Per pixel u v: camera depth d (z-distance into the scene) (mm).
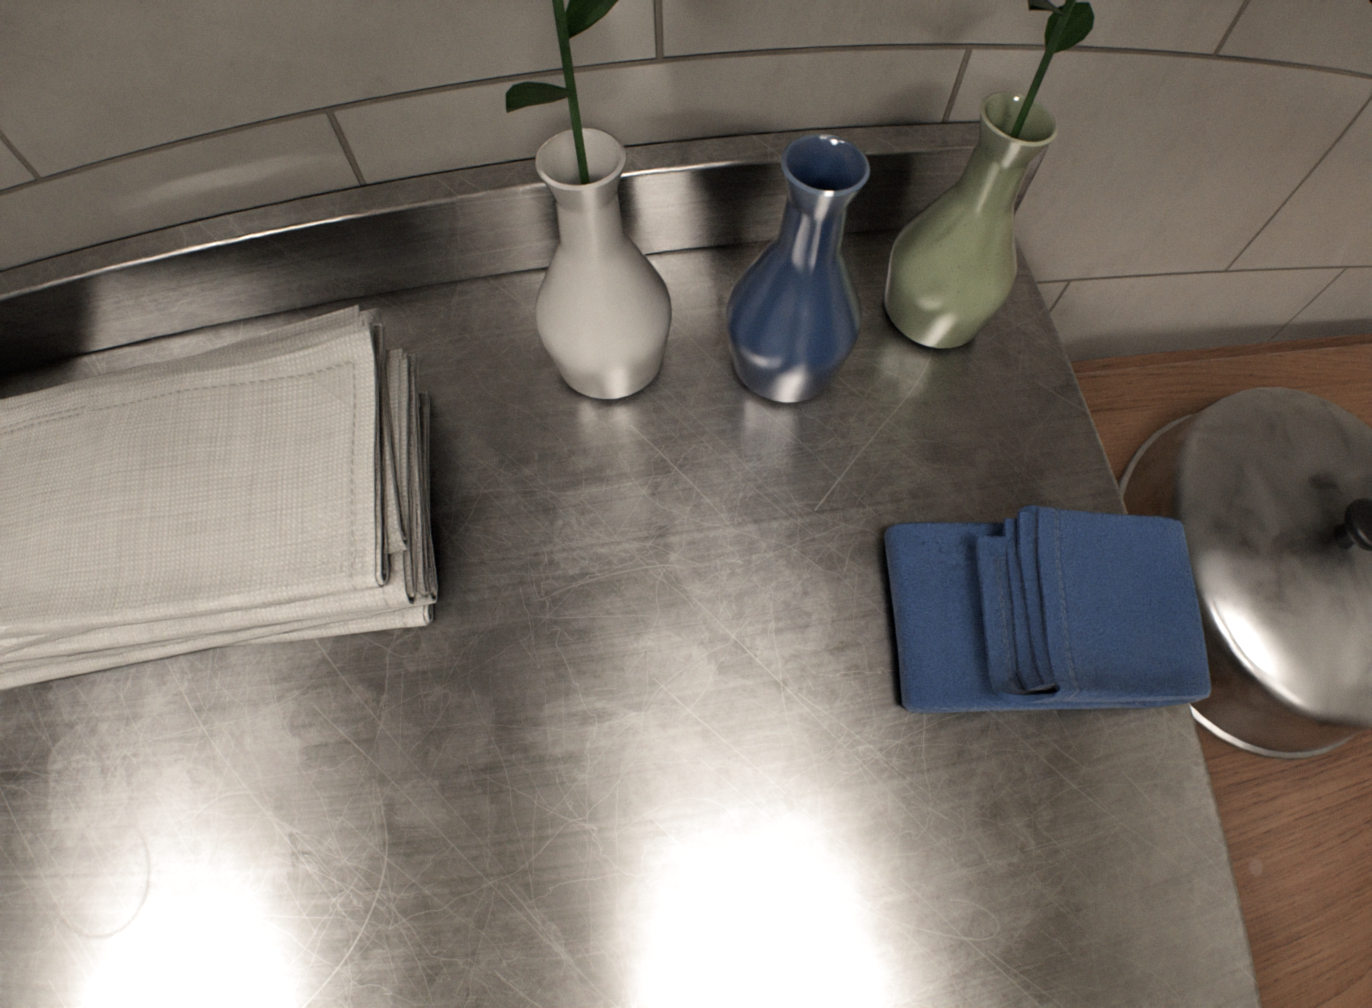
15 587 259
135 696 308
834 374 346
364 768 301
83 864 279
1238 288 559
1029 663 289
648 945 278
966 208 306
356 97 304
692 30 304
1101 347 624
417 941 276
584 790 300
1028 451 358
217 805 292
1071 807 297
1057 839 292
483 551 336
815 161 268
